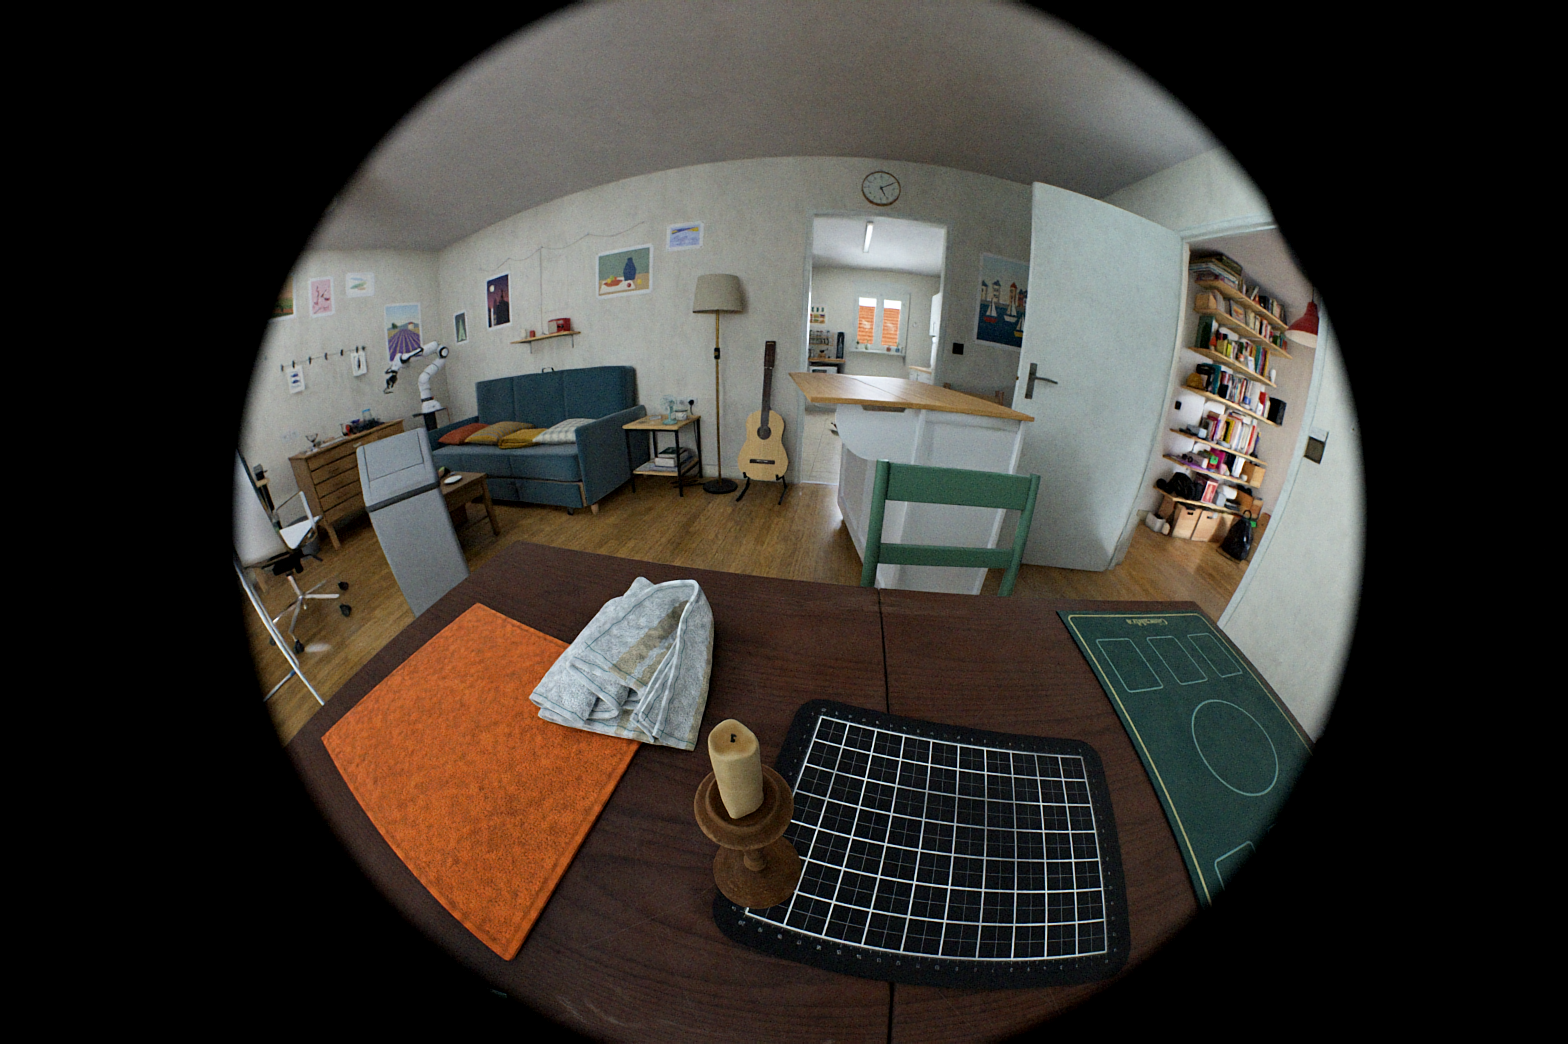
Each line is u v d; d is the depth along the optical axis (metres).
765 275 2.274
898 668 0.364
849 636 0.408
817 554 1.977
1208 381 1.827
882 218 2.015
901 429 1.113
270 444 1.016
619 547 1.932
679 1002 0.093
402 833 0.122
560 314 2.503
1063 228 1.159
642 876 0.167
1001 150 1.375
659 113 1.223
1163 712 0.261
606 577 0.481
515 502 2.407
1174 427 2.221
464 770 0.195
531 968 0.085
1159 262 1.066
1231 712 0.228
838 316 5.752
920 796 0.232
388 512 0.951
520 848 0.157
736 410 2.735
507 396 2.630
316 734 0.144
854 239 3.764
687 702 0.297
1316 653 0.440
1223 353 1.622
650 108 1.161
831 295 5.606
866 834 0.207
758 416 2.498
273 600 0.876
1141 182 1.082
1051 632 0.404
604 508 2.376
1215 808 0.145
